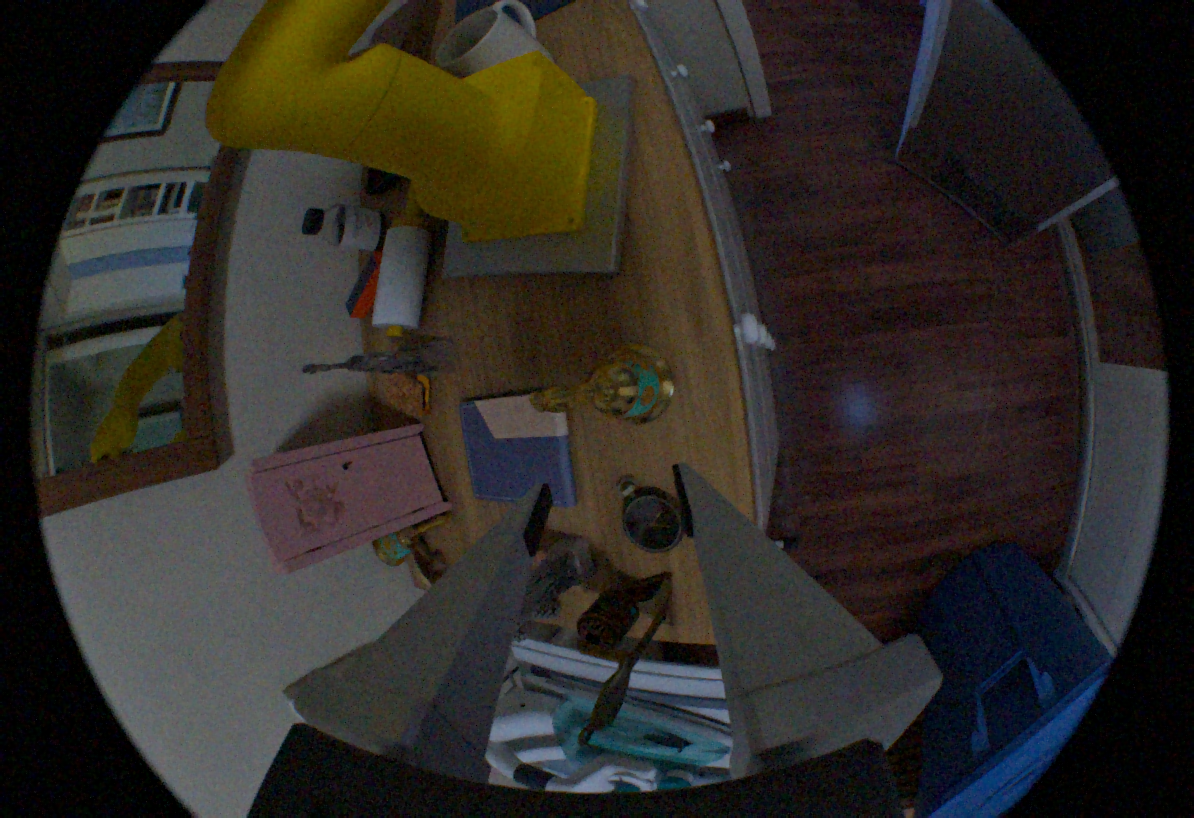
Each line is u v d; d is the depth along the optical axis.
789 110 0.869
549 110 0.213
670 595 0.297
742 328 0.334
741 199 1.012
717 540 0.081
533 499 0.123
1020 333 0.631
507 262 0.315
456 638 0.062
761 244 1.013
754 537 0.079
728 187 0.948
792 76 0.823
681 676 0.336
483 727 0.057
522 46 0.234
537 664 0.453
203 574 0.219
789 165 0.920
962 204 0.641
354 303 0.417
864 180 0.820
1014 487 0.686
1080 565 0.361
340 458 0.311
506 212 0.254
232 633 0.228
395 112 0.143
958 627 0.600
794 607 0.055
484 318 0.352
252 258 0.305
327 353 0.414
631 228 0.277
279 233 0.336
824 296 0.955
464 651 0.061
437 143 0.181
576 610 0.352
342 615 0.375
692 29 0.549
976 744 0.209
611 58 0.254
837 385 0.975
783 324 1.024
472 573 0.085
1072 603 0.388
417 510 0.366
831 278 0.936
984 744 0.187
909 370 0.863
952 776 0.204
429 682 0.051
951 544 0.823
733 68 0.695
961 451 0.798
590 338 0.306
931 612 0.789
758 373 0.603
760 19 0.785
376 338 0.440
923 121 0.472
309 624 0.329
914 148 0.605
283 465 0.259
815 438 1.024
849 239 0.887
